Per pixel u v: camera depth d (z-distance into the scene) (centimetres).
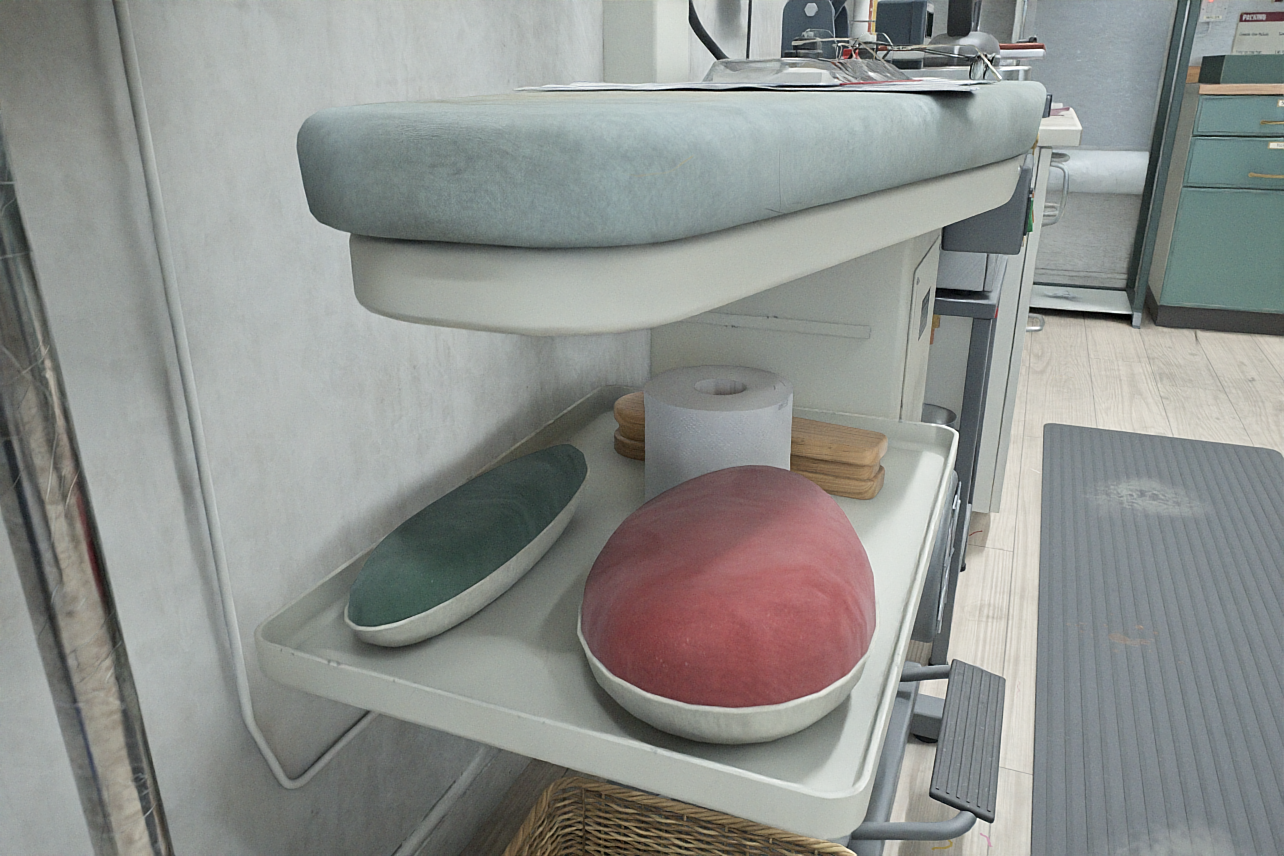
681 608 45.0
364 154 34.9
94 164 60.9
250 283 74.5
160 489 69.0
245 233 73.3
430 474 101.7
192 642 73.8
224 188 70.8
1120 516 204.2
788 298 88.5
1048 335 345.4
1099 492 215.8
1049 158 160.0
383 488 94.2
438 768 111.5
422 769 108.2
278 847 86.6
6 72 55.0
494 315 36.3
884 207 52.1
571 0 116.9
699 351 93.8
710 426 64.6
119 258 63.4
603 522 71.0
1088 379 296.1
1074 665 153.2
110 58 60.9
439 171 33.8
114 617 31.8
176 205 67.1
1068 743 135.4
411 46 89.1
